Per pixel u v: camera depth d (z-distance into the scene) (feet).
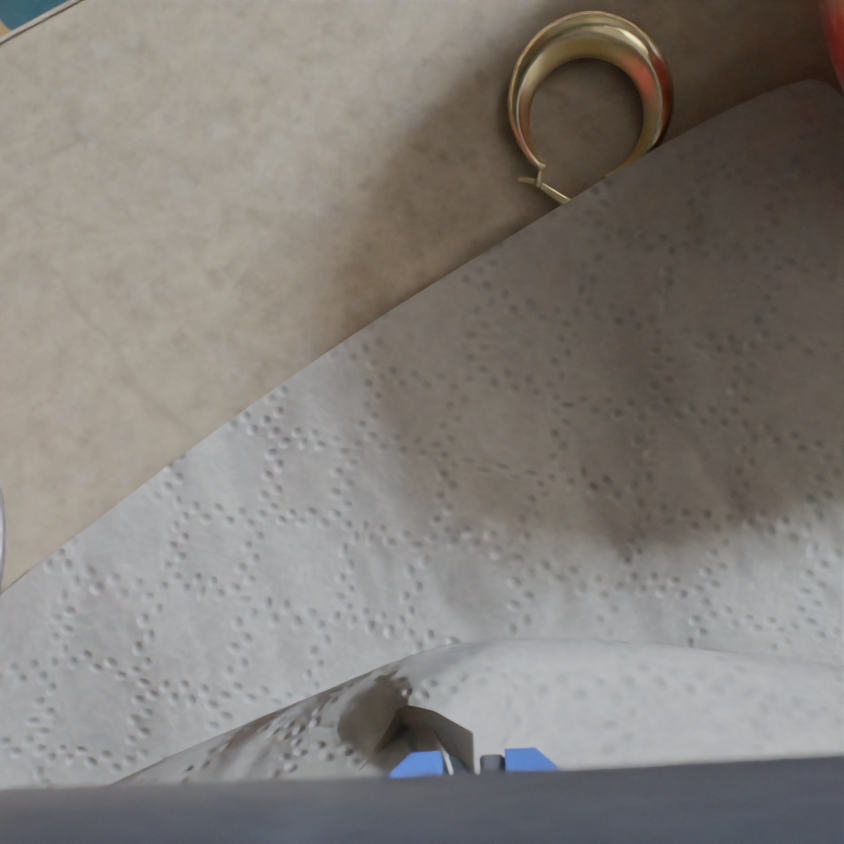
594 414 0.794
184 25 0.817
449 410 0.797
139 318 0.809
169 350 0.808
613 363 0.793
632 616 0.787
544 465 0.794
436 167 0.808
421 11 0.813
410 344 0.800
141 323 0.809
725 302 0.785
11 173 0.816
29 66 0.819
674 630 0.786
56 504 0.805
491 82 0.809
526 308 0.798
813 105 0.787
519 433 0.795
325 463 0.798
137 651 0.796
